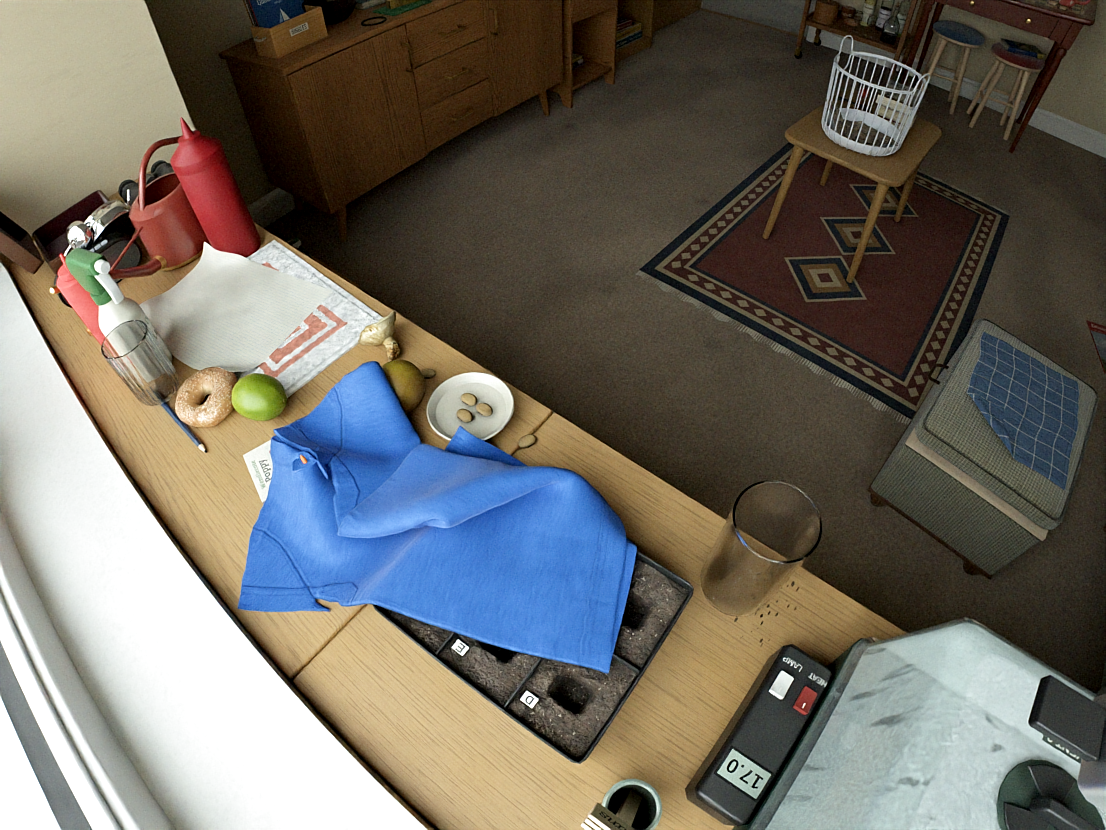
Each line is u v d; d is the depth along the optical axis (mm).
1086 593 1230
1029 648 1167
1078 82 2527
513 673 461
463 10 1924
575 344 1795
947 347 1753
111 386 722
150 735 440
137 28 914
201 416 659
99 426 683
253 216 2172
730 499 1463
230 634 503
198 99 1750
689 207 2220
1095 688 1088
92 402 706
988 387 1193
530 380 1714
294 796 418
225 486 624
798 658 446
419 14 1788
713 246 2064
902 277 1960
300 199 2224
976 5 2255
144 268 809
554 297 1924
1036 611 1220
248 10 1519
